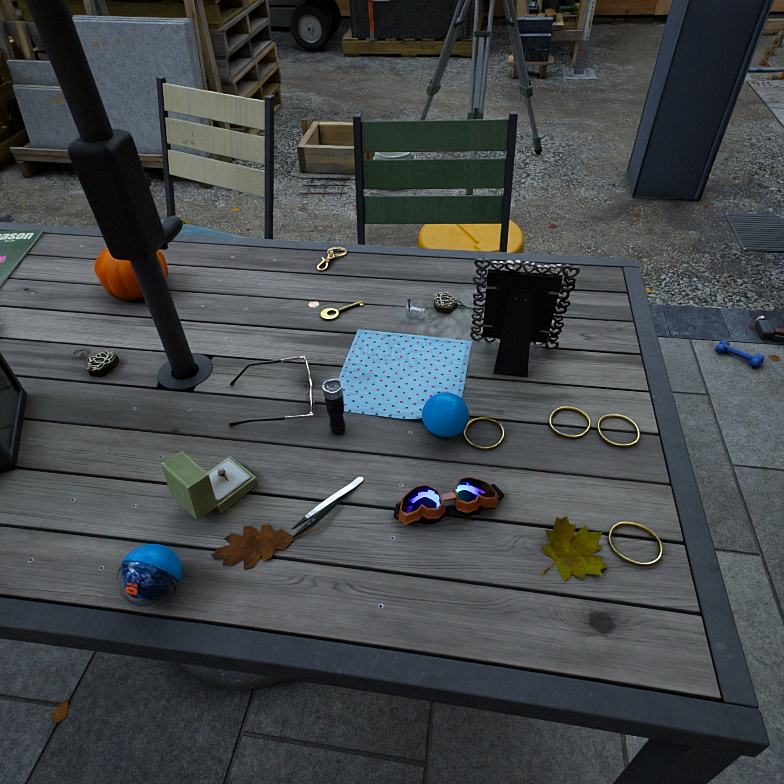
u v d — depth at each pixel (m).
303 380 0.987
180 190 3.210
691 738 0.608
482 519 0.786
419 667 0.647
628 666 0.643
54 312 1.147
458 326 1.080
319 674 0.654
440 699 0.648
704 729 0.599
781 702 1.301
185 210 3.038
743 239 2.662
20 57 3.318
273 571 0.735
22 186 3.281
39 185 3.287
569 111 3.873
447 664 0.649
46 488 0.841
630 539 0.754
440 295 1.123
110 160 0.728
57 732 1.299
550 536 0.744
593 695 0.623
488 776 1.213
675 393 1.985
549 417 0.909
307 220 2.930
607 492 0.806
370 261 1.250
